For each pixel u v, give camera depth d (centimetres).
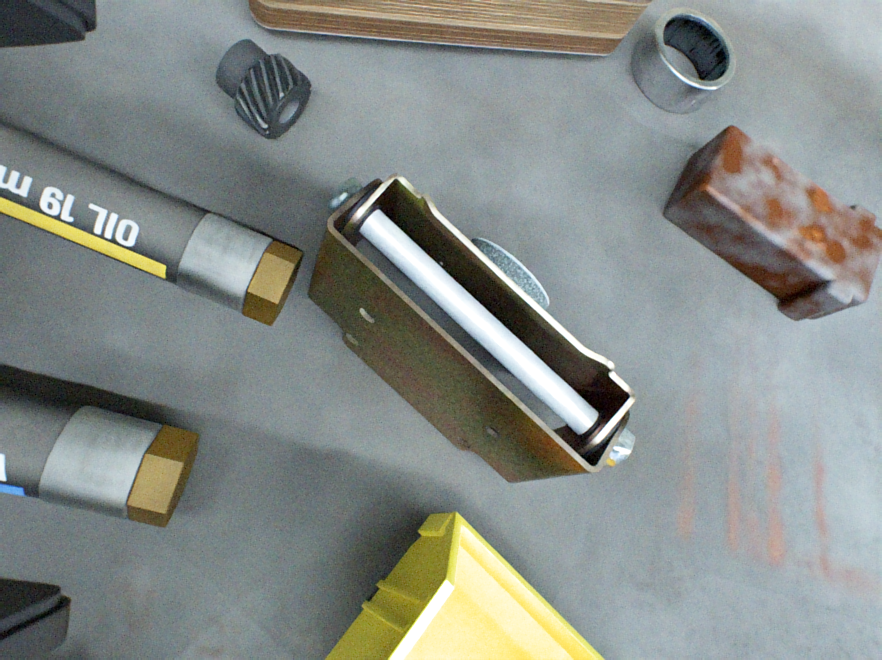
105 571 19.9
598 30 30.5
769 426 29.7
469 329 19.8
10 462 17.8
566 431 21.5
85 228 20.7
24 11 8.9
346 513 22.6
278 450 22.6
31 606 8.7
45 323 21.6
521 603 22.0
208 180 25.0
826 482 29.7
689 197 29.9
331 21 26.9
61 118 24.0
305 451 22.8
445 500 23.9
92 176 20.8
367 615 20.5
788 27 39.5
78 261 22.5
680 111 34.0
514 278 19.8
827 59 39.5
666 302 30.1
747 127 35.6
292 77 24.5
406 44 30.1
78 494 18.3
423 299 26.2
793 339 31.9
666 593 25.5
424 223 21.1
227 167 25.4
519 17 28.7
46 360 21.3
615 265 29.9
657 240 31.1
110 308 22.4
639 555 25.6
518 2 27.8
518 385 26.3
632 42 34.9
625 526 25.8
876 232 31.2
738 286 31.8
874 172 37.5
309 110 27.4
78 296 22.2
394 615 18.0
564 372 23.7
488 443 21.9
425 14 27.4
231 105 26.3
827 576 28.0
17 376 20.9
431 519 22.3
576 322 28.2
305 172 26.4
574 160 31.1
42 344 21.4
